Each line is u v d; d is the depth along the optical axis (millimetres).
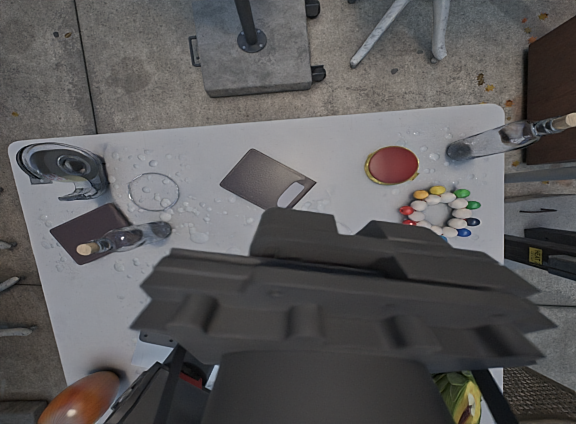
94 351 296
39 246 280
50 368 1159
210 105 963
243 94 933
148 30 935
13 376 1174
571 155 764
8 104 997
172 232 271
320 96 940
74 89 977
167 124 980
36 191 271
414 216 240
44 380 1169
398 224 50
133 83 964
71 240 266
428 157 248
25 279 1101
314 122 248
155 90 964
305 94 941
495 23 880
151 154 260
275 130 251
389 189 254
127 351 294
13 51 968
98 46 951
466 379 242
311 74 857
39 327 1132
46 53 963
